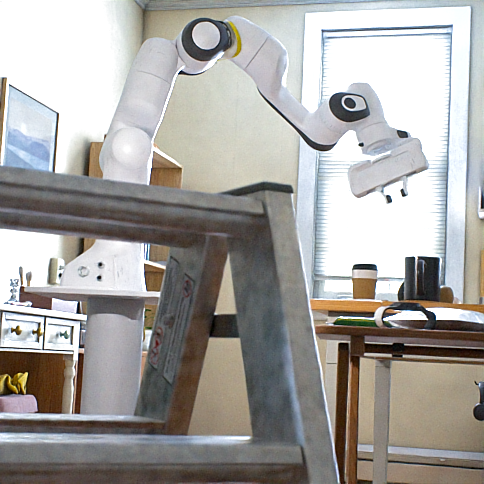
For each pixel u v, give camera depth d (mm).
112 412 2387
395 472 5388
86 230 1081
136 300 2437
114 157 2405
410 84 5698
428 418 5442
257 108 5878
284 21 5898
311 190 5727
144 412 1206
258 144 5852
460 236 5491
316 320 5651
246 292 1019
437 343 1825
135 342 2431
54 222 1063
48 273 4937
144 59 2508
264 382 972
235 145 5885
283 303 957
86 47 5318
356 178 2658
